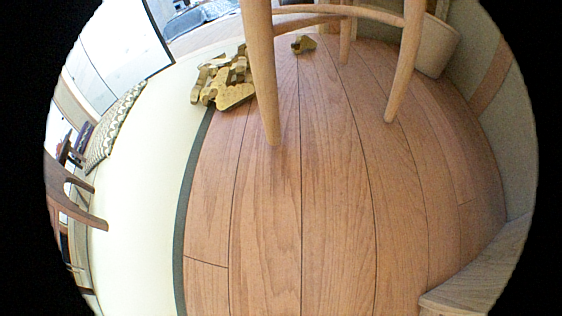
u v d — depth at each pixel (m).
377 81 0.320
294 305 0.144
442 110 0.269
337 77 0.331
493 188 0.144
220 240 0.192
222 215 0.209
